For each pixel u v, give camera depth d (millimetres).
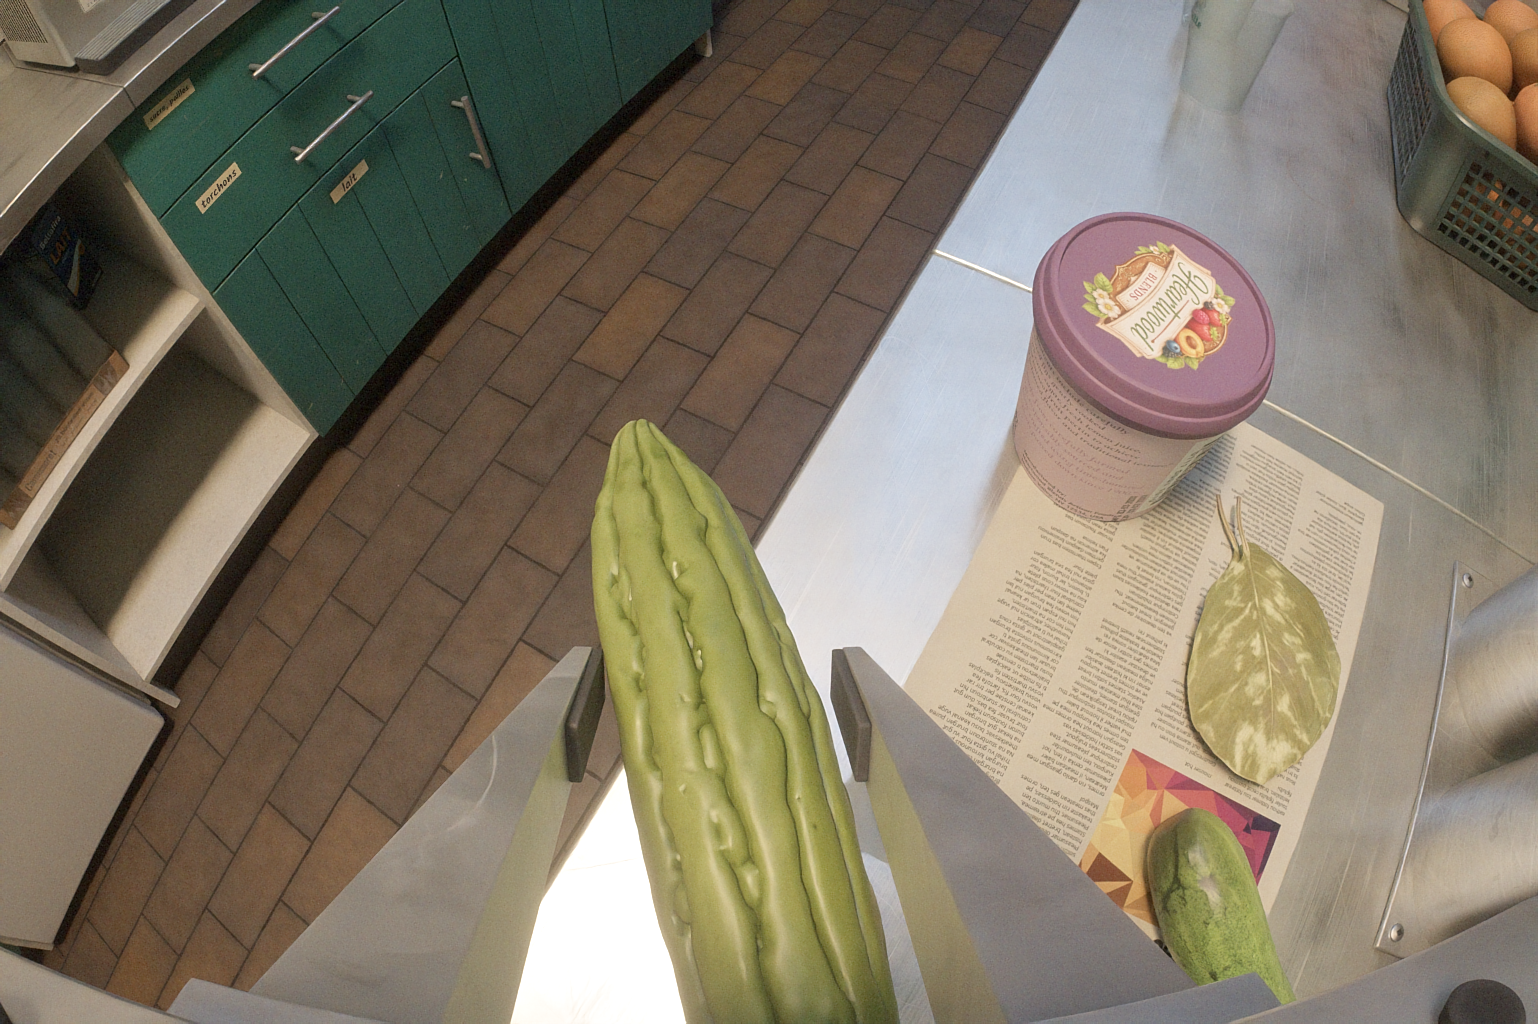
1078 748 354
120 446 1455
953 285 477
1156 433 315
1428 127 441
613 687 146
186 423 1466
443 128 1364
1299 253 488
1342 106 575
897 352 456
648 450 178
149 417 1483
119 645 1247
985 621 384
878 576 398
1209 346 315
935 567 399
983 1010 64
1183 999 54
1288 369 444
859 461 427
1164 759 348
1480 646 328
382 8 1095
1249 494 407
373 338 1456
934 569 398
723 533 160
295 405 1356
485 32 1327
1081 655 374
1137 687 365
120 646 1246
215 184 985
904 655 380
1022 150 533
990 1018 62
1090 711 362
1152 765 347
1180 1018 52
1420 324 459
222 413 1470
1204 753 347
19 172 703
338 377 1413
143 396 1512
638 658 145
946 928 78
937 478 420
